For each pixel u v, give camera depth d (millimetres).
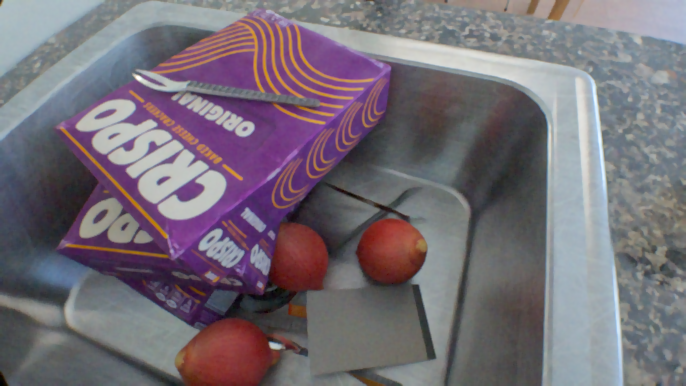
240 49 260
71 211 343
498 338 220
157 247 236
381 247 304
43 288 329
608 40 315
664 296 175
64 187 331
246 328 281
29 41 357
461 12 354
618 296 177
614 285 177
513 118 298
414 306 331
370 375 289
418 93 326
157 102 235
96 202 263
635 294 177
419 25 342
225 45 266
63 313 342
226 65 251
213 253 194
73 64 325
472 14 351
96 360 281
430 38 327
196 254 181
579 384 152
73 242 239
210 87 232
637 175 222
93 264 257
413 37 329
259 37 267
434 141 370
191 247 175
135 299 354
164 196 185
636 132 245
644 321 169
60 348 271
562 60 299
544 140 252
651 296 176
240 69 248
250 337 274
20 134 284
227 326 275
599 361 156
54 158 316
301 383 302
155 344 326
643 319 169
